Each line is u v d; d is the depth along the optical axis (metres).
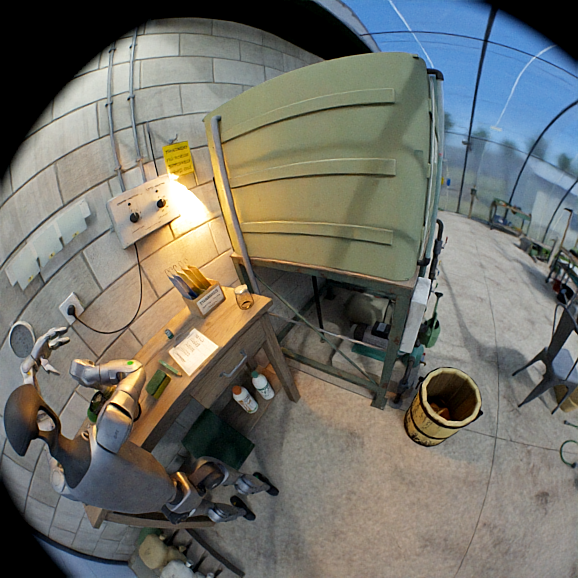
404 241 0.588
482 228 4.303
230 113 0.427
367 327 1.411
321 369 1.394
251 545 0.714
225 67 0.343
